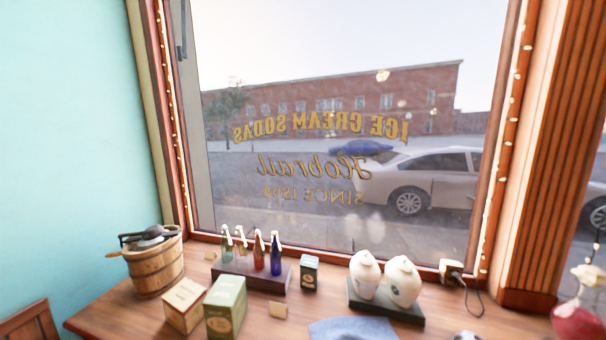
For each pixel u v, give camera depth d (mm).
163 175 1061
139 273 701
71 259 729
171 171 1039
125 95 917
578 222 2456
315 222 2936
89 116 780
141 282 711
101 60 819
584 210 2396
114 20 867
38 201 645
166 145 1014
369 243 2338
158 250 721
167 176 1056
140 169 993
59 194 695
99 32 811
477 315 635
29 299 628
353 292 698
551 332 576
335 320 628
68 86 716
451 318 627
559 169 554
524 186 588
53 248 681
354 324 612
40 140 648
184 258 978
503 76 626
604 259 1944
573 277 1721
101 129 821
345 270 861
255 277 761
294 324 621
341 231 2644
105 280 842
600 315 1367
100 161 819
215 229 1525
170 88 976
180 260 835
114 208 874
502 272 660
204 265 920
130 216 945
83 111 761
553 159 555
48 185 668
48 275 670
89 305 714
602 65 492
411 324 611
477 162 2744
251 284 771
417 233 2538
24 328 616
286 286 747
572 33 496
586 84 507
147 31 911
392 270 642
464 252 2115
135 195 969
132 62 948
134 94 959
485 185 695
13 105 592
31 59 627
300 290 757
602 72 494
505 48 620
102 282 830
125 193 921
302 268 749
